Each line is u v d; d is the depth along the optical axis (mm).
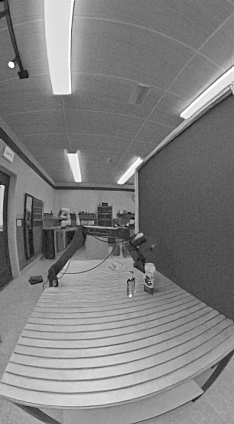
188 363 219
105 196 5701
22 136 1792
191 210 670
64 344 299
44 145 2277
